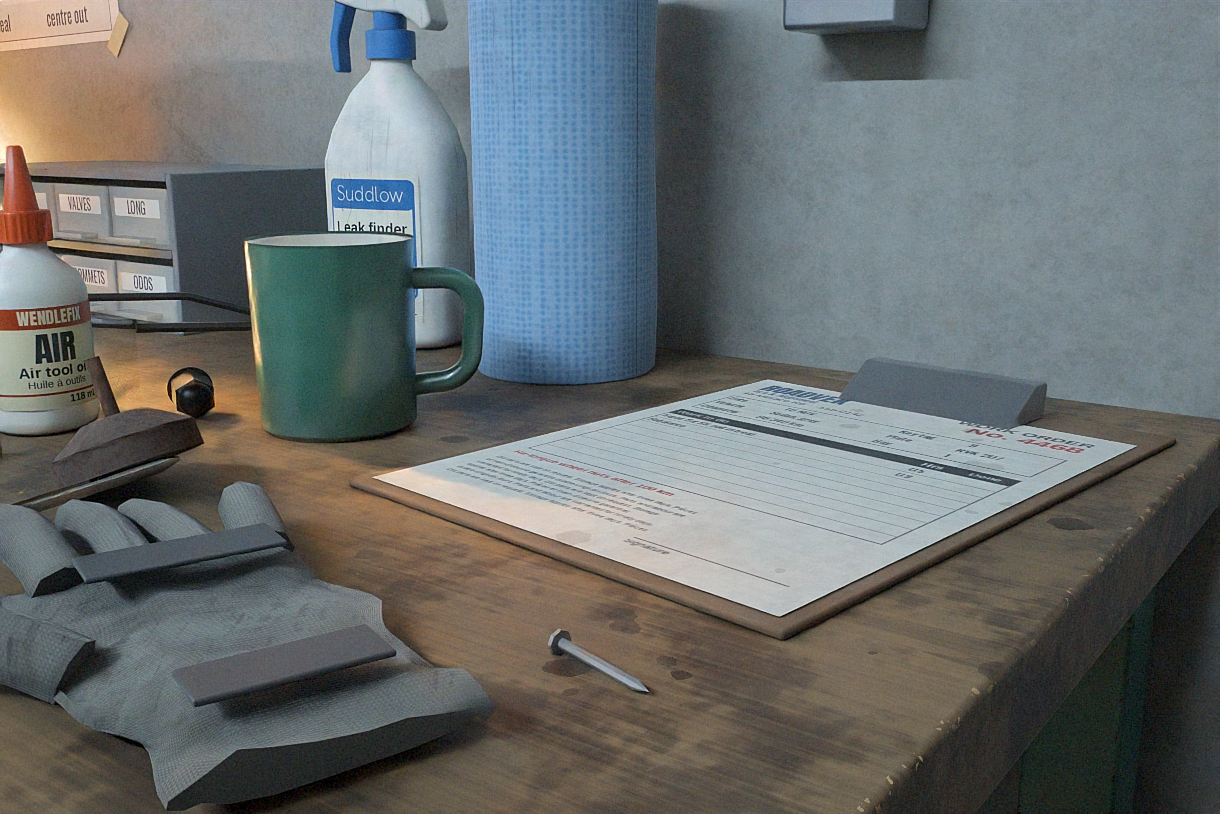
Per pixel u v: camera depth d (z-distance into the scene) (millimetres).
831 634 365
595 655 340
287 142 1037
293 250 558
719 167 791
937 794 309
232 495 429
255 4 1028
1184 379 647
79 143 1224
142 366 767
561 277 695
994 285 698
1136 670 625
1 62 1282
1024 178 677
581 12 664
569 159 680
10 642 311
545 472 520
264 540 382
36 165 1006
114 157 1192
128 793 279
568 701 323
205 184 872
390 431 594
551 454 548
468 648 356
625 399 675
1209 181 622
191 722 285
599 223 693
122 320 644
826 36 730
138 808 273
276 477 527
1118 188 649
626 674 329
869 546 429
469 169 920
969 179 695
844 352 763
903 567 410
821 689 330
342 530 459
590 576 412
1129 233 650
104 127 1193
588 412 644
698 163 800
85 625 349
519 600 392
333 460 554
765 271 785
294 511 481
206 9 1067
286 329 569
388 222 800
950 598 393
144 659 320
